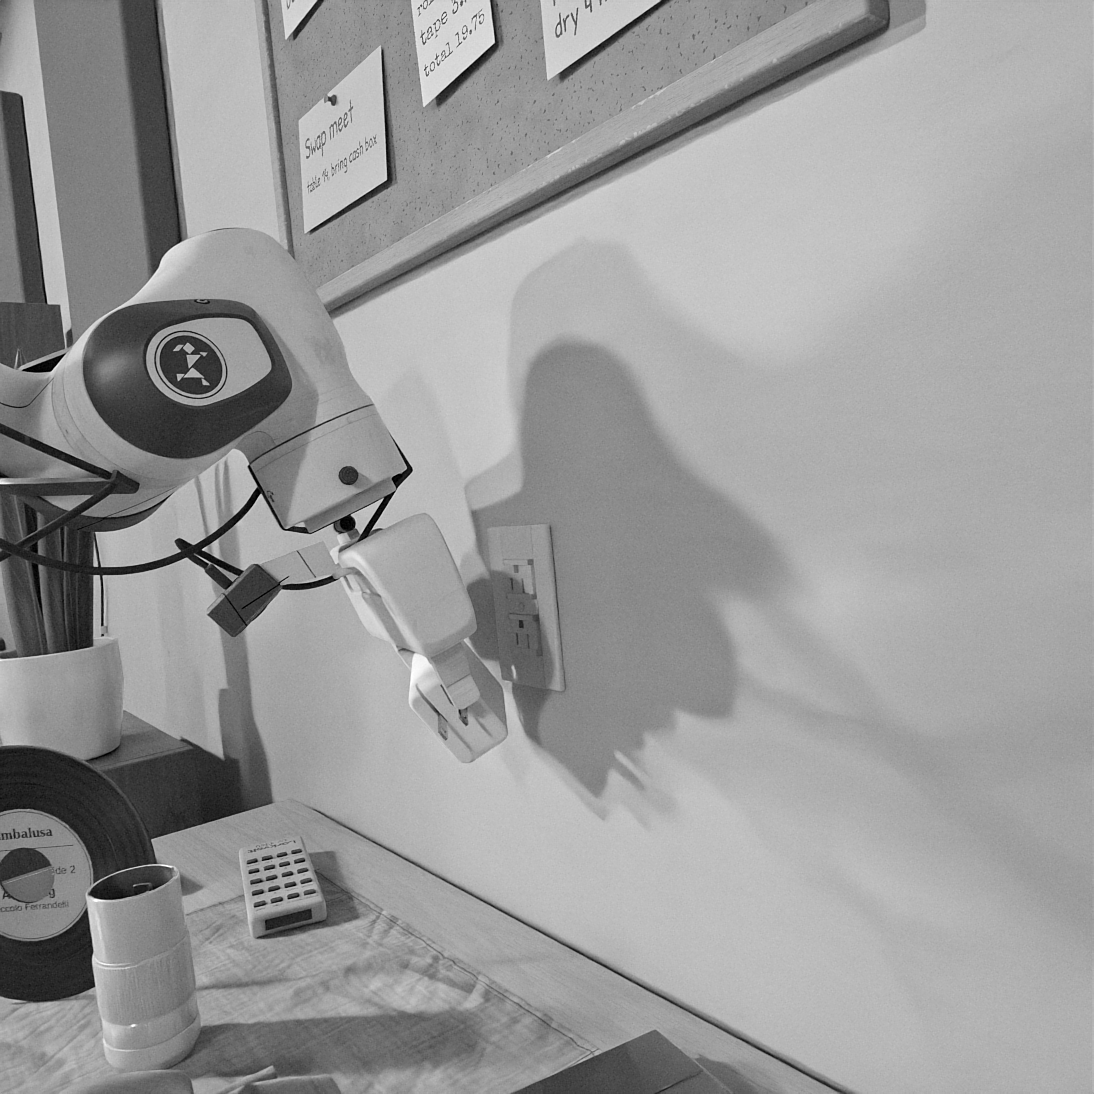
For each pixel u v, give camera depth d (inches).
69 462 18.03
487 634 26.32
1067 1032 14.30
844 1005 17.71
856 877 17.16
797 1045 18.78
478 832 27.99
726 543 18.78
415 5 24.40
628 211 19.91
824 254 16.19
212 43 37.93
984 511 14.44
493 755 26.81
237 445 21.13
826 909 17.80
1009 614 14.31
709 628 19.42
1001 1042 15.20
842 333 16.09
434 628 19.37
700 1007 20.97
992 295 13.95
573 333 21.83
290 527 22.75
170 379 17.88
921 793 15.88
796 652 17.68
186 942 20.11
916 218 14.77
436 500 27.72
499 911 26.00
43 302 71.00
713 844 20.05
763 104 16.84
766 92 16.76
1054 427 13.46
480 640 26.65
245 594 20.95
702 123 18.02
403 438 28.89
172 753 41.63
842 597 16.71
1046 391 13.49
